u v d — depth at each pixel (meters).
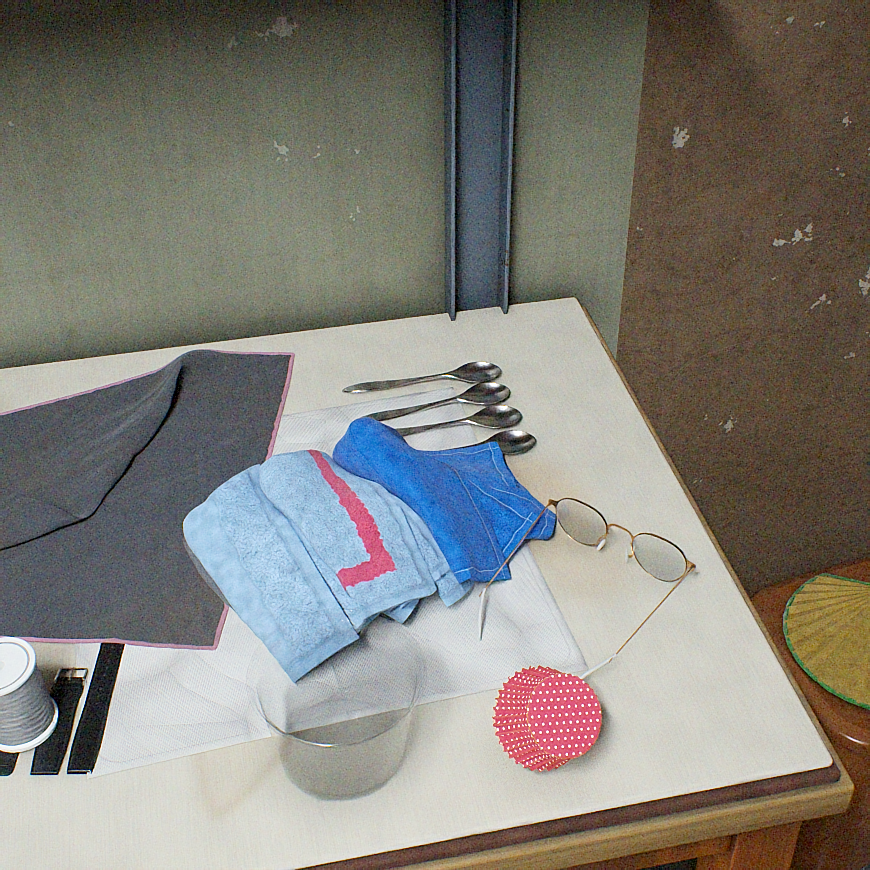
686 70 1.248
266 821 0.868
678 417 1.514
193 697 0.949
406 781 0.892
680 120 1.279
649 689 0.953
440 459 1.131
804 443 1.583
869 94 1.307
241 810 0.875
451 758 0.907
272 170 1.218
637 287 1.389
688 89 1.260
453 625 1.002
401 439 1.094
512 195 1.289
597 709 0.875
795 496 1.636
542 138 1.258
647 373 1.464
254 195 1.230
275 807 0.876
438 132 1.231
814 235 1.398
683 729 0.925
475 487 1.069
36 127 1.146
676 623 1.004
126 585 1.035
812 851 1.520
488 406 1.216
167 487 1.127
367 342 1.298
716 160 1.315
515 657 0.977
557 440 1.177
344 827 0.864
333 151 1.220
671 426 1.520
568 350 1.285
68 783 0.892
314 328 1.333
